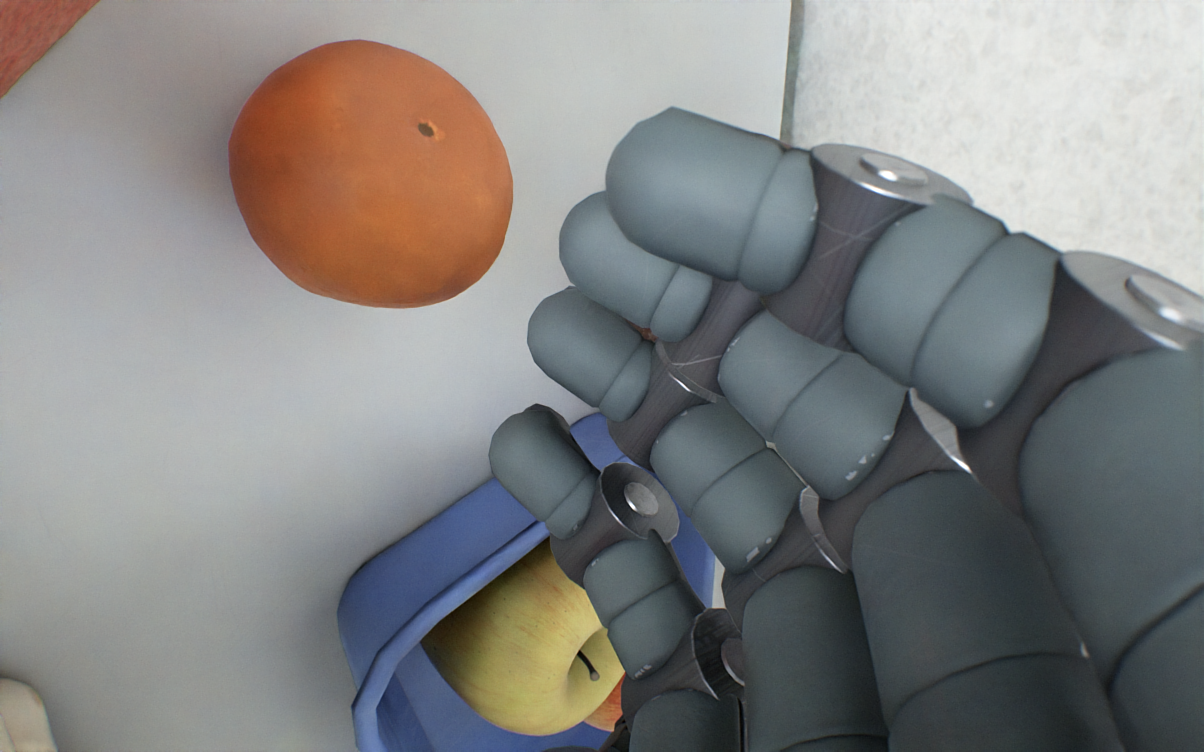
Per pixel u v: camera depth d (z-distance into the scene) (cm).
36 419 13.1
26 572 13.9
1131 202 23.1
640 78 22.3
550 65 19.5
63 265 12.5
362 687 16.9
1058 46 22.8
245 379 16.4
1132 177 22.8
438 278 13.2
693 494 9.5
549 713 20.1
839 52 29.3
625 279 8.4
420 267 12.7
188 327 14.9
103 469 14.5
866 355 5.5
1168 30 19.7
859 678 6.6
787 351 7.5
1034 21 23.0
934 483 6.0
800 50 30.6
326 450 18.9
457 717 28.6
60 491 13.9
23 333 12.4
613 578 10.3
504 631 19.7
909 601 5.3
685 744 8.2
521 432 11.1
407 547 21.1
